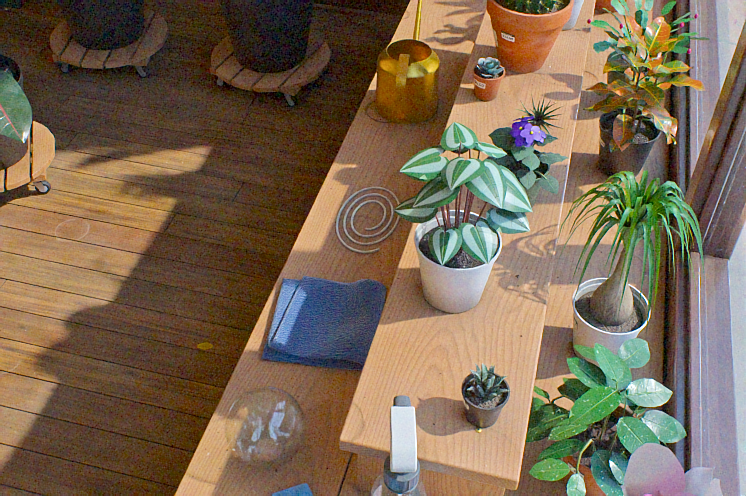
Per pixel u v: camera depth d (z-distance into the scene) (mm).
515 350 1007
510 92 1389
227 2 2444
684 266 1268
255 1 2399
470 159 915
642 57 1373
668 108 1645
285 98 2677
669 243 1357
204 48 2878
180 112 2616
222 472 1068
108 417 1825
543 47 1385
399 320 1038
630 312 1140
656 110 1388
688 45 1699
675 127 1387
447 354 1002
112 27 2625
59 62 2723
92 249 2186
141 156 2459
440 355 1000
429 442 916
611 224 1024
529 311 1051
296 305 1252
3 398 1856
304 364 1189
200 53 2858
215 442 1099
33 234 2222
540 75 1426
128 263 2152
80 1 2538
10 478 1718
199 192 2351
